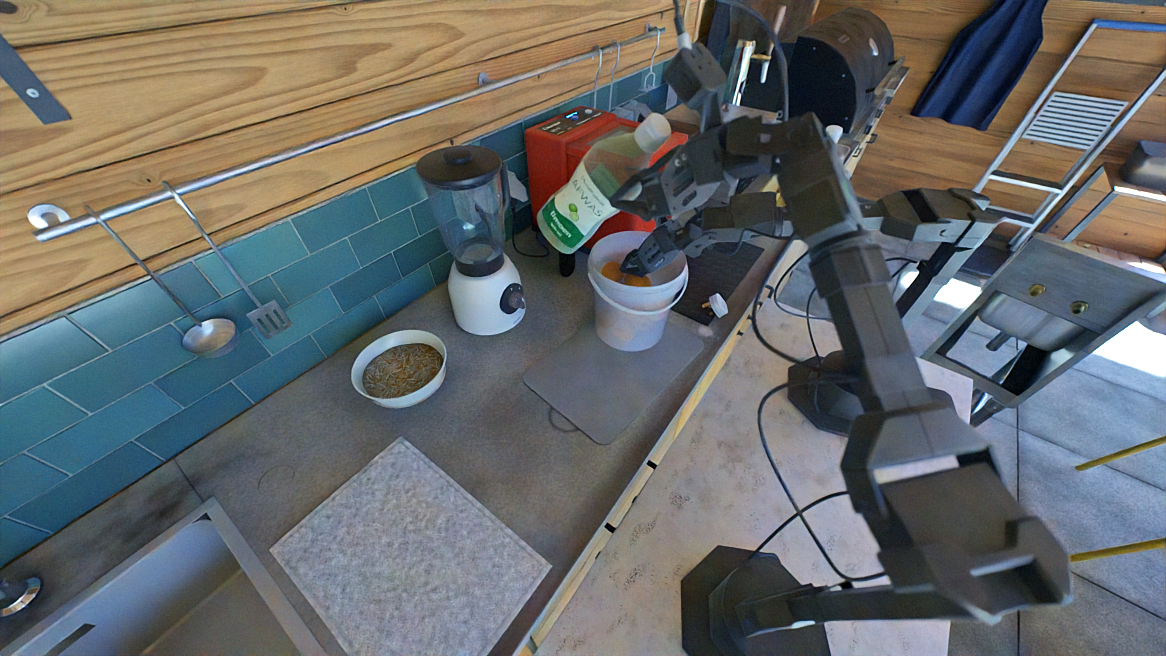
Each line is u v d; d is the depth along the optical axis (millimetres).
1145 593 1364
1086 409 1871
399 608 557
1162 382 1979
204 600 714
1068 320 1239
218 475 693
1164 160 2016
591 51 1063
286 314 766
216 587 724
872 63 1807
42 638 541
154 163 548
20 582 562
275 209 688
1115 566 1421
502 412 781
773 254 1143
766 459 772
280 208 692
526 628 545
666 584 628
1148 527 1511
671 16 1381
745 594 549
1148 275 1059
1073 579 1393
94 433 612
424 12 740
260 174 648
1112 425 1812
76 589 576
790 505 712
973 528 262
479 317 871
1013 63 2328
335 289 822
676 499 719
